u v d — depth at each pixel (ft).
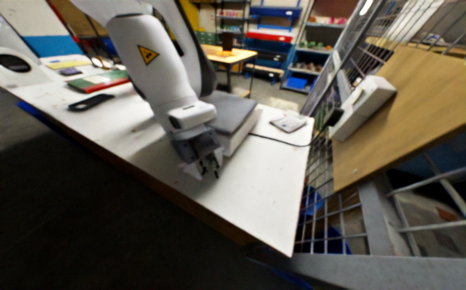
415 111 0.533
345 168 0.813
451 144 3.364
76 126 1.412
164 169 1.085
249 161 1.203
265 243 0.772
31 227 3.078
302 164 1.215
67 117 1.518
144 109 1.745
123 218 3.326
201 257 2.874
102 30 8.959
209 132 0.854
